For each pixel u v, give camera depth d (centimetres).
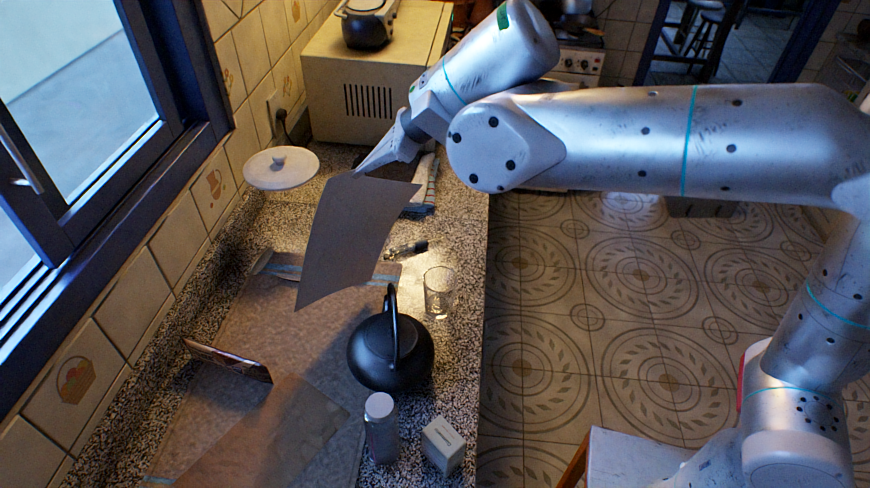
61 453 68.9
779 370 62.3
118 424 78.1
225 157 108.5
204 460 79.5
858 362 53.2
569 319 217.2
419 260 116.0
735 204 268.8
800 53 267.4
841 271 49.1
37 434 64.4
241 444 81.9
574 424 181.5
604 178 46.8
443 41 140.3
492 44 56.5
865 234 46.0
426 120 62.4
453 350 98.3
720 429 182.7
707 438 179.9
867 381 201.1
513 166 48.8
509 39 55.3
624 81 288.6
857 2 246.3
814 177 37.9
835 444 55.6
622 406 187.8
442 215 128.2
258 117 123.0
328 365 93.9
